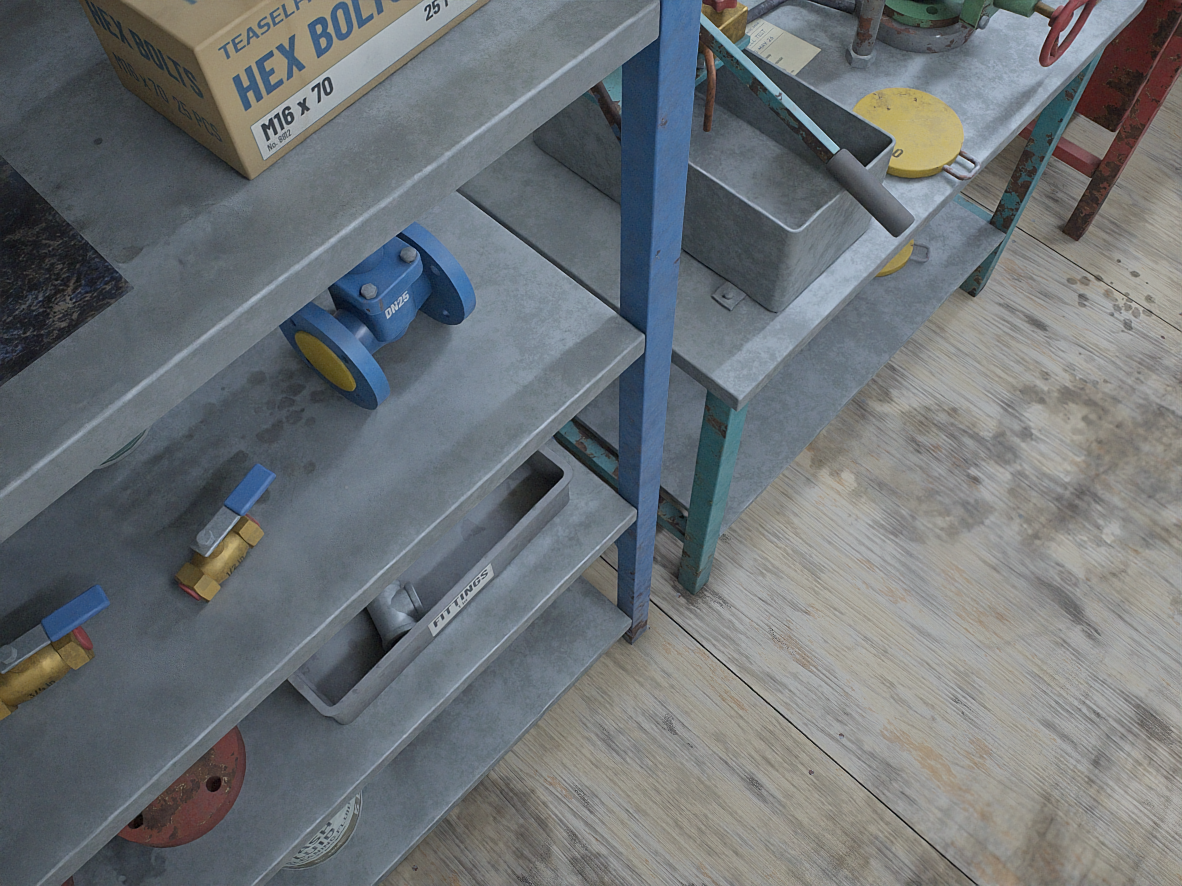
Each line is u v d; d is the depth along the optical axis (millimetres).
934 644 1749
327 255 534
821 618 1775
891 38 1413
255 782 1116
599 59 607
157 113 577
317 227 534
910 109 1341
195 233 534
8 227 536
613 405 1749
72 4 626
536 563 1234
